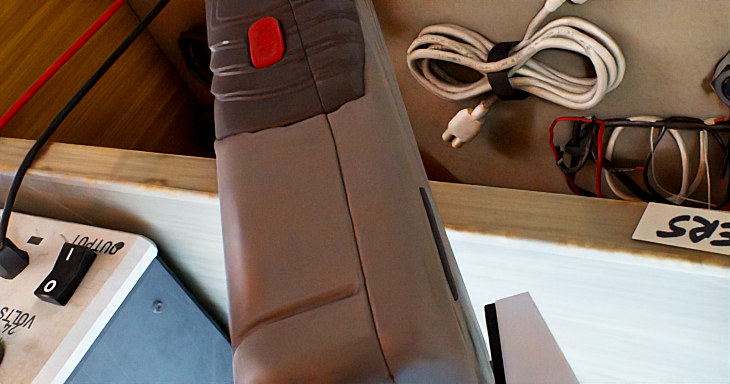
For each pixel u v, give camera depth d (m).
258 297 0.133
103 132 0.844
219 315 0.433
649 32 0.600
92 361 0.370
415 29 0.701
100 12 0.829
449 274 0.140
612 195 0.739
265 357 0.126
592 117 0.677
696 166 0.671
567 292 0.281
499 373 0.146
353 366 0.122
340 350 0.123
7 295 0.396
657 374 0.292
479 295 0.307
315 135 0.152
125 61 0.855
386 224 0.135
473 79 0.713
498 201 0.285
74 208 0.417
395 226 0.134
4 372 0.363
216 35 0.185
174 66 0.898
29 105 0.784
